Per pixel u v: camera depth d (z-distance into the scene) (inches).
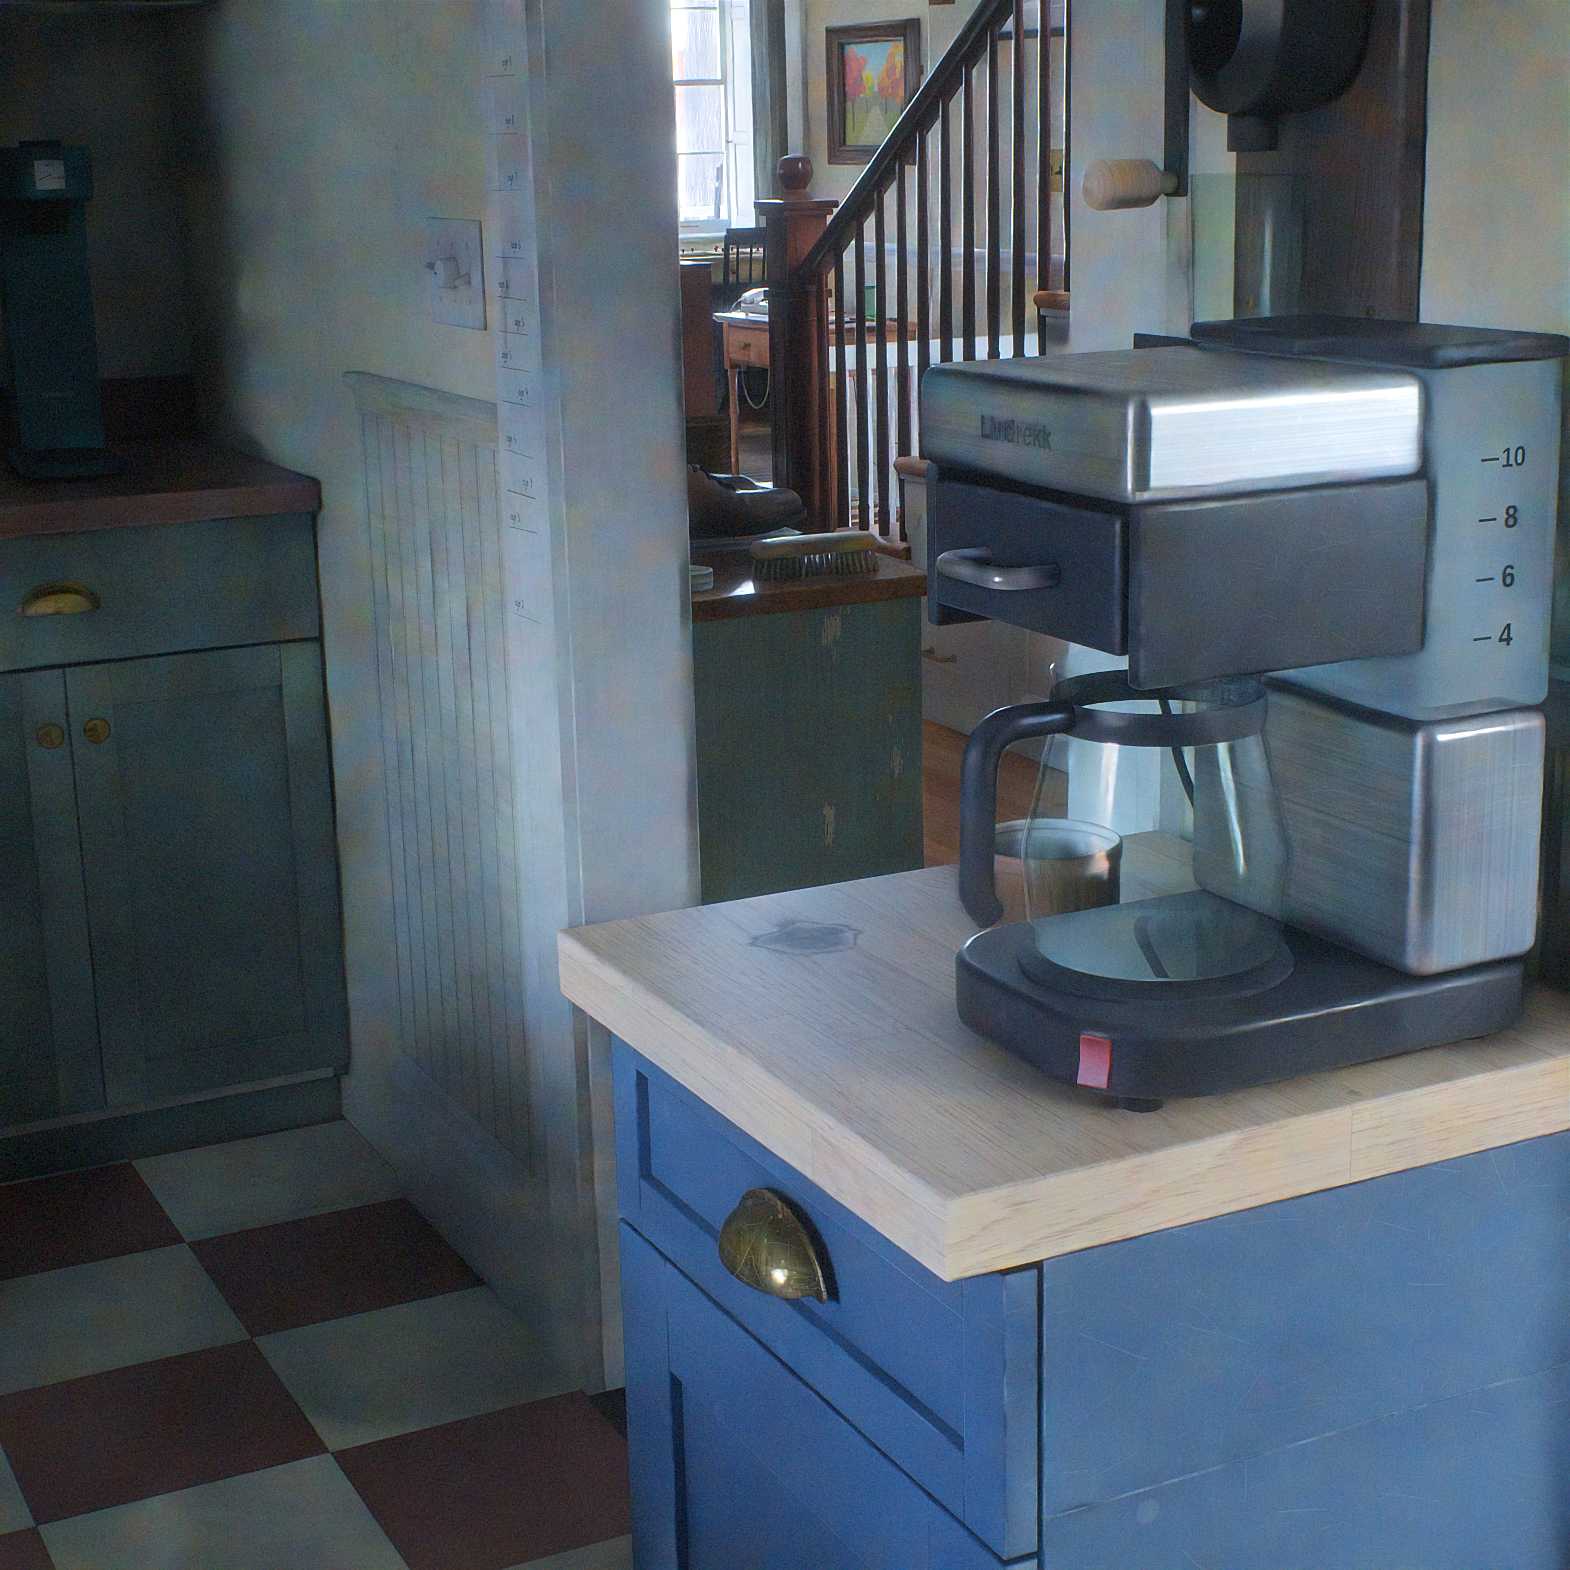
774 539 118.00
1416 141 55.38
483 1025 120.23
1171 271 63.28
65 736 130.51
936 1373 48.50
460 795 118.79
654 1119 59.55
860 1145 46.69
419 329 115.73
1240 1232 47.17
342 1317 120.45
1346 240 57.16
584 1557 99.74
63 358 138.05
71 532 127.19
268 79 131.36
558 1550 100.27
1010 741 47.98
